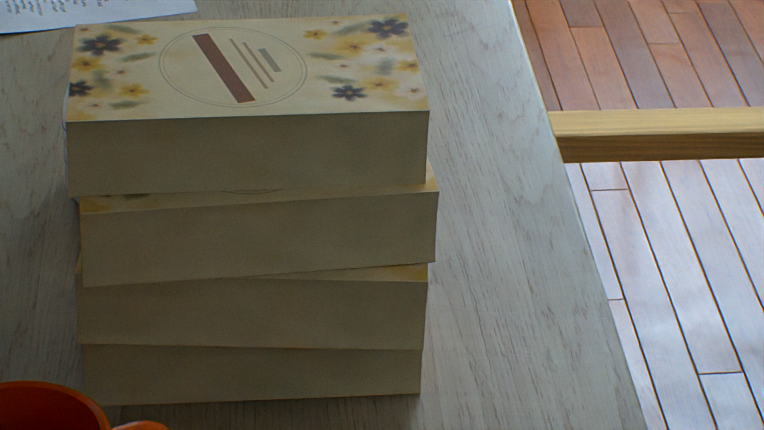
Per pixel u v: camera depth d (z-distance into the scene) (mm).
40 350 1028
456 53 1341
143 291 951
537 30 3085
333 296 951
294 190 937
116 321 959
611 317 1063
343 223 942
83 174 926
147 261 934
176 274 939
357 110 924
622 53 3018
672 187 2661
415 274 949
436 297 1078
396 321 958
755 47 3046
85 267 930
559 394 1001
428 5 1408
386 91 941
